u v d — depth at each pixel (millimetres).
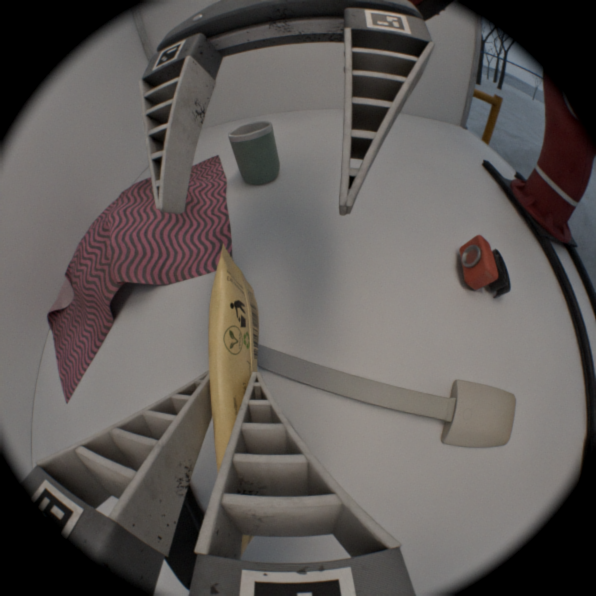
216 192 392
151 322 264
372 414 185
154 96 62
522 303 208
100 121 324
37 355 246
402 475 148
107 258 265
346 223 307
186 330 252
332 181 365
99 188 418
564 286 192
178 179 80
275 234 311
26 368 204
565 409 115
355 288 253
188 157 81
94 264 260
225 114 682
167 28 256
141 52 300
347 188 61
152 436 59
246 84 565
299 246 294
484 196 324
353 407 191
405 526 116
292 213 330
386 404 176
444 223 291
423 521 114
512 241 261
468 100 446
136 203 300
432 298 234
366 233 293
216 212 357
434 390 185
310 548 117
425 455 154
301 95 613
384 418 181
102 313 267
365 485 150
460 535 88
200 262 302
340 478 157
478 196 324
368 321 232
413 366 201
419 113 595
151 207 298
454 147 446
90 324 271
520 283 223
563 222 205
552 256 218
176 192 81
